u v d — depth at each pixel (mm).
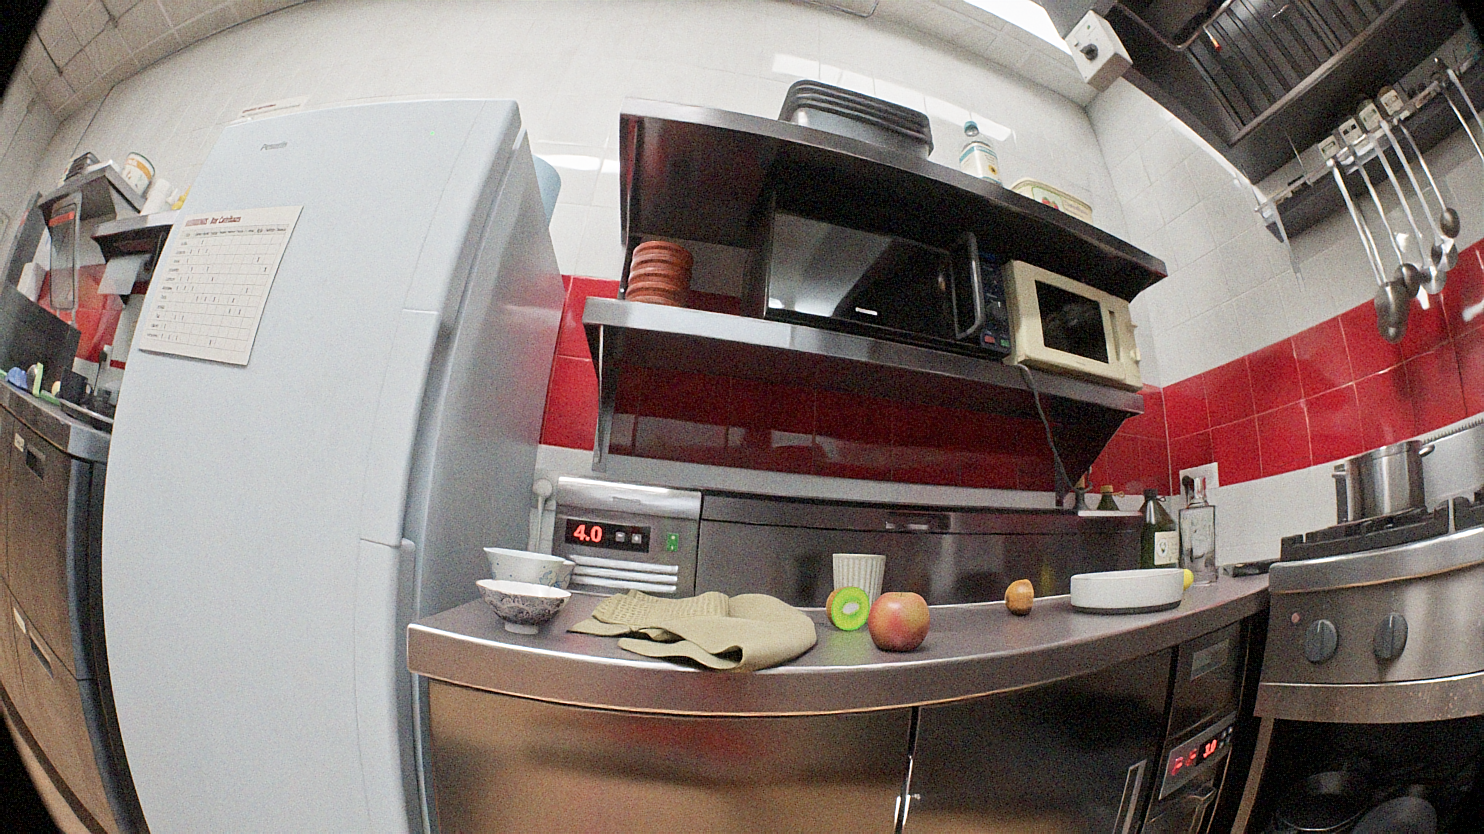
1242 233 1122
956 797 402
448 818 304
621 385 1116
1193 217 1341
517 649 348
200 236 390
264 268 413
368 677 356
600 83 1309
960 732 421
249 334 393
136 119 837
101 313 712
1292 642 453
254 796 260
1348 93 495
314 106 1095
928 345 951
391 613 382
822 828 372
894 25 1683
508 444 787
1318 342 842
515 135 566
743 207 1091
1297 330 923
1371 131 431
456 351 521
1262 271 1052
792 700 382
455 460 551
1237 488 1131
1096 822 419
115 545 265
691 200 1075
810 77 1480
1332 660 354
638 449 1092
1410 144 328
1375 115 419
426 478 478
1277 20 569
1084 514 935
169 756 216
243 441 370
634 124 846
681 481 1095
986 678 419
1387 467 434
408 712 386
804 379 1148
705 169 971
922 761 406
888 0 1584
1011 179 1569
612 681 358
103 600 232
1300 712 376
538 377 954
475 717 340
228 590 327
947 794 401
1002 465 1275
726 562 776
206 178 406
